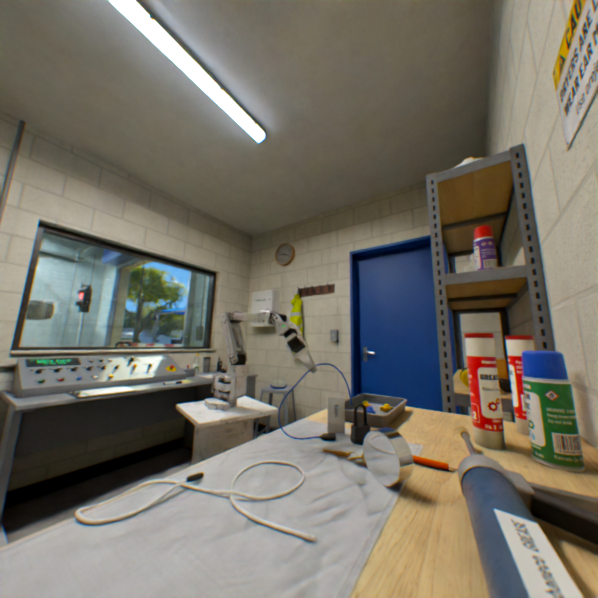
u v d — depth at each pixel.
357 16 1.185
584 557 0.241
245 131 1.842
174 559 0.229
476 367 0.524
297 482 0.360
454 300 1.291
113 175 2.233
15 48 1.341
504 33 0.952
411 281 2.435
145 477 1.969
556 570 0.164
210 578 0.212
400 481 0.342
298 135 1.869
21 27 1.250
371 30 1.237
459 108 1.634
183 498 0.318
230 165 2.200
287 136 1.880
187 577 0.212
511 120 0.973
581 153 0.460
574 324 0.565
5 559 0.226
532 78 0.687
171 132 1.863
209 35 1.269
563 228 0.575
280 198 2.689
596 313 0.462
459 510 0.306
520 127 0.855
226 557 0.232
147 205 2.455
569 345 0.606
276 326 0.592
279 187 2.499
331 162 2.141
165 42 1.245
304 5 1.150
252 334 3.340
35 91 1.572
